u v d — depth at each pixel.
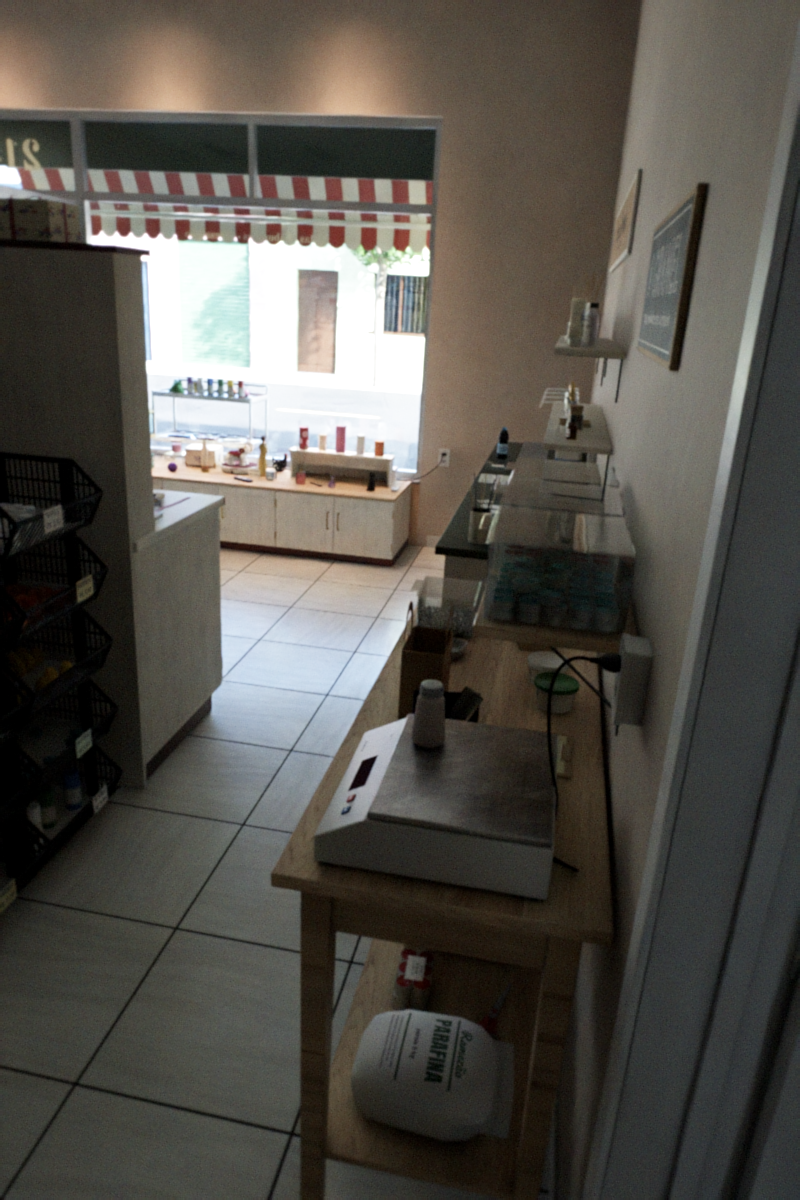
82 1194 1.601
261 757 3.154
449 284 5.385
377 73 5.067
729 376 0.854
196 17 5.155
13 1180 1.619
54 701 2.372
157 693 2.920
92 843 2.613
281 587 4.987
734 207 0.938
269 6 5.059
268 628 4.369
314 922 1.285
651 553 1.322
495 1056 1.559
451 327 5.469
